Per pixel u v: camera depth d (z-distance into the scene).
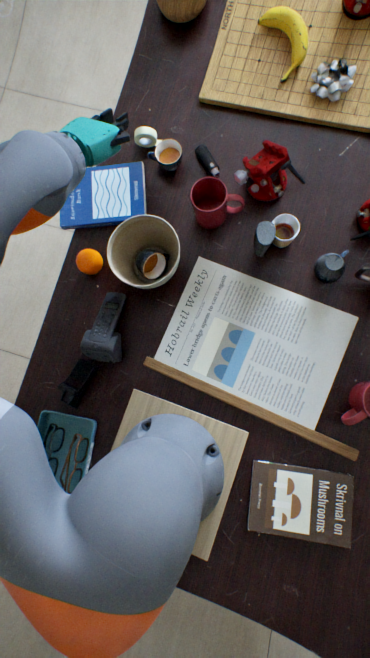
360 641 0.795
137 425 0.876
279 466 0.838
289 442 0.859
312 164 0.948
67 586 0.429
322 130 0.957
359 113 0.934
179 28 1.043
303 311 0.891
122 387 0.919
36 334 1.748
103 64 1.913
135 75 1.039
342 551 0.817
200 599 1.513
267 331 0.893
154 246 0.957
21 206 0.580
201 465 0.740
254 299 0.908
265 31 0.993
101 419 0.914
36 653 1.557
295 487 0.828
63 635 0.442
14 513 0.430
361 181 0.928
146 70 1.037
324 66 0.930
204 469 0.747
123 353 0.931
